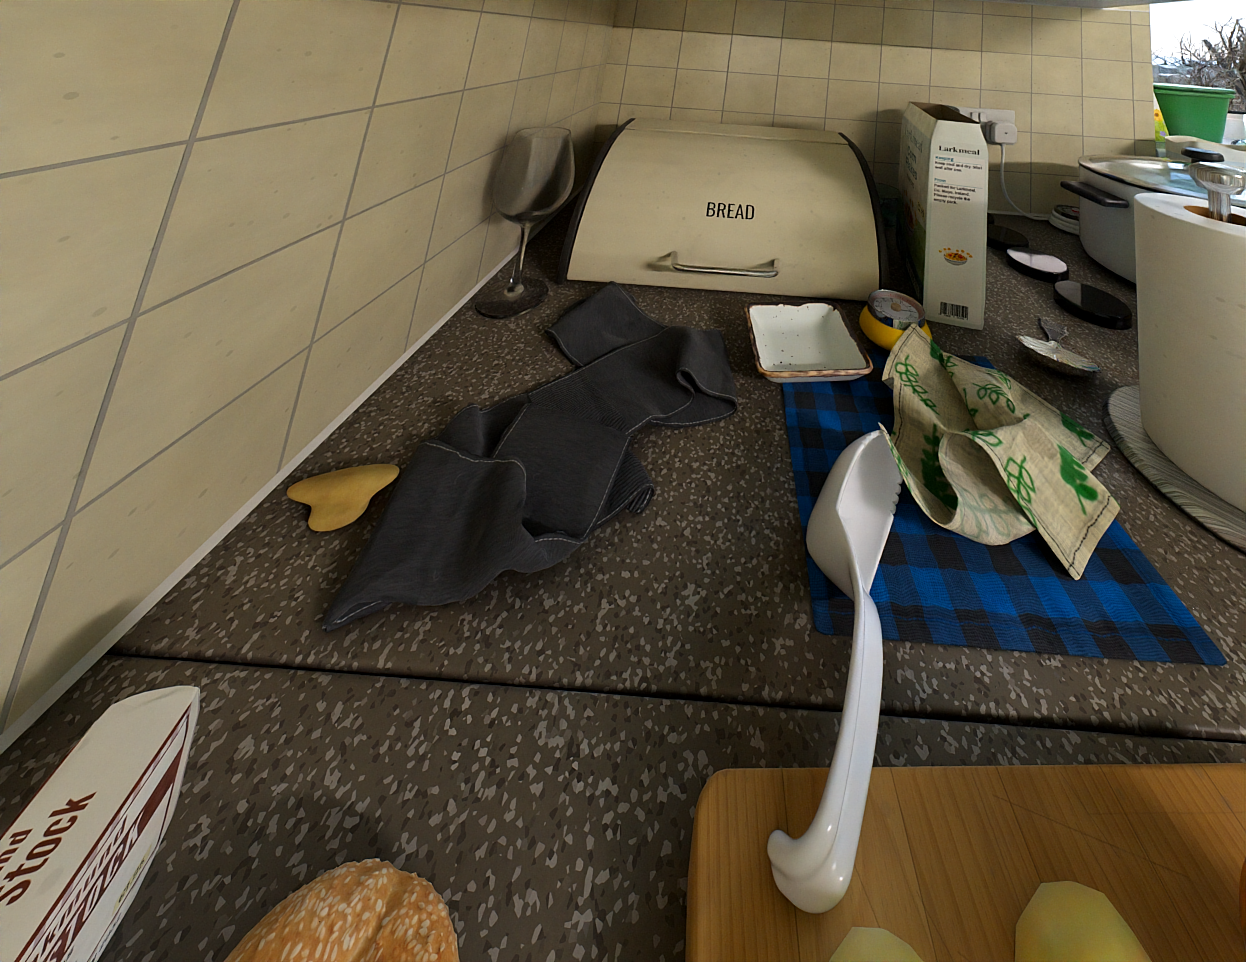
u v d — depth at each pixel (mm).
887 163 806
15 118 149
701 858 141
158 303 194
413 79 332
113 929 131
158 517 204
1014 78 834
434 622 204
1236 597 235
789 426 320
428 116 354
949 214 472
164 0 183
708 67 834
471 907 139
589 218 509
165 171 191
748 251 495
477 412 299
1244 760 179
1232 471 278
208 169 207
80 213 167
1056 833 150
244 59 216
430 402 320
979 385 347
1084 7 857
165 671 183
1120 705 192
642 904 141
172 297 199
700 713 182
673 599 218
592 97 773
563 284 479
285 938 123
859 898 136
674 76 831
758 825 148
